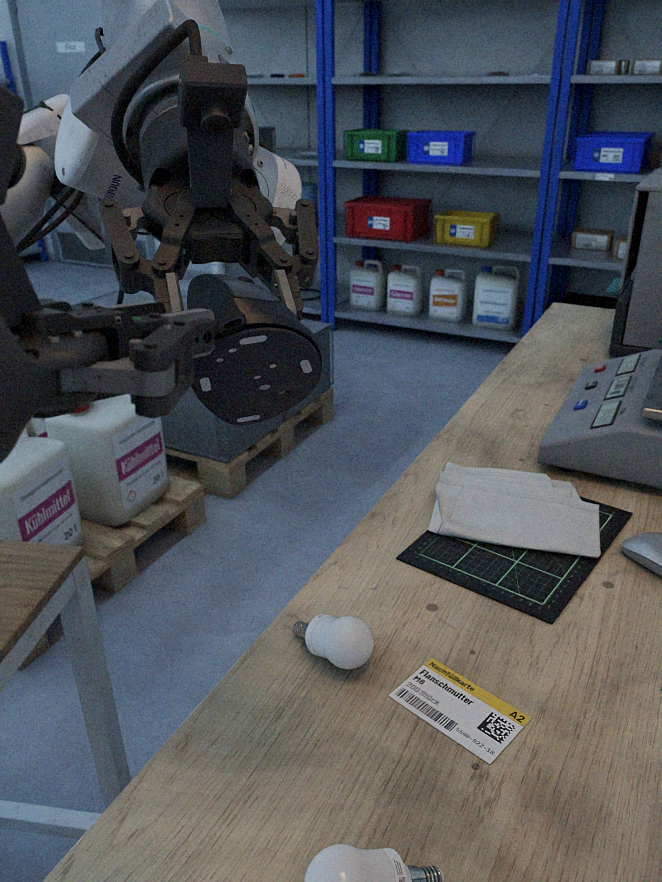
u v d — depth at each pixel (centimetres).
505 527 81.7
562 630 68.3
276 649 66.3
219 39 52.9
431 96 413.1
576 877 47.3
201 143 43.6
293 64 442.4
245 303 36.6
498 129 403.9
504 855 48.7
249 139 53.9
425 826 50.6
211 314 35.2
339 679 63.0
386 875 43.7
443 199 434.0
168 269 42.1
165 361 25.6
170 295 41.0
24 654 93.8
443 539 81.2
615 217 394.9
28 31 521.7
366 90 421.8
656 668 63.8
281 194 68.2
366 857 44.1
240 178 48.3
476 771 54.6
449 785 53.5
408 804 52.2
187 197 45.0
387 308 423.7
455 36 394.7
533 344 139.9
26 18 517.9
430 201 404.9
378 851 45.2
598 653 65.5
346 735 57.7
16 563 103.8
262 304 37.0
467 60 396.8
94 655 113.2
